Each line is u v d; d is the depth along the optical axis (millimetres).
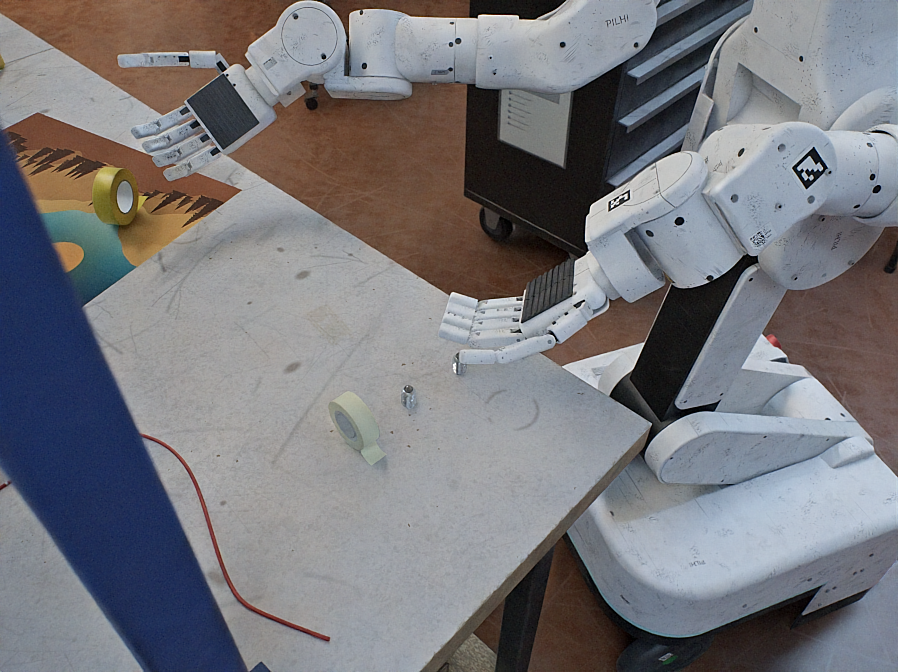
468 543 663
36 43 1362
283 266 928
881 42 754
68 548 262
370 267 928
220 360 815
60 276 207
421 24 903
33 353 213
